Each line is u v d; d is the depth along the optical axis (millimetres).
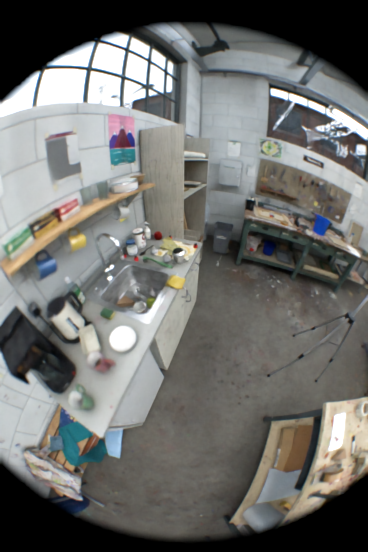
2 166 181
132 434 915
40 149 323
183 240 1416
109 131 641
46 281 640
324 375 1227
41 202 481
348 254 1656
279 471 467
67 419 615
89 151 605
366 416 253
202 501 386
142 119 826
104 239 1030
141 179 971
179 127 805
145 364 804
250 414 1075
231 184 2383
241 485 503
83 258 885
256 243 2391
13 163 230
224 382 1333
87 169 663
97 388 528
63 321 583
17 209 365
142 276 1184
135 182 850
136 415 796
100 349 625
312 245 1920
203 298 2109
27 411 390
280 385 1252
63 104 240
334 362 1313
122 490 406
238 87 1121
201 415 1099
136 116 752
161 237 1412
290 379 1282
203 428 1006
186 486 541
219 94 1327
